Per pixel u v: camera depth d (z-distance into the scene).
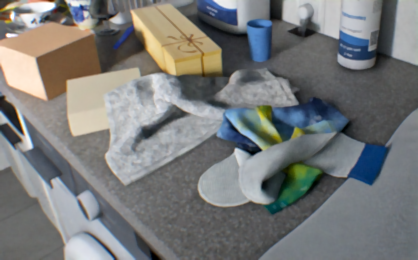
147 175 0.577
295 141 0.593
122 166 0.585
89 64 0.799
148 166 0.587
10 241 1.532
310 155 0.600
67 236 1.038
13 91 0.760
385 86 0.815
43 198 1.512
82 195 0.676
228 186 0.557
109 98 0.646
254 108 0.677
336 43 0.994
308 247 0.473
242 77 0.777
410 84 0.825
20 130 1.270
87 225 0.814
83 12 0.993
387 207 0.531
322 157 0.606
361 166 0.590
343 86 0.811
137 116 0.659
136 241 0.611
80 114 0.638
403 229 0.500
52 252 1.494
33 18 0.956
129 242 0.640
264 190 0.539
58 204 0.939
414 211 0.526
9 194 1.737
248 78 0.786
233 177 0.573
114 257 0.760
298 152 0.584
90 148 0.624
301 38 1.015
